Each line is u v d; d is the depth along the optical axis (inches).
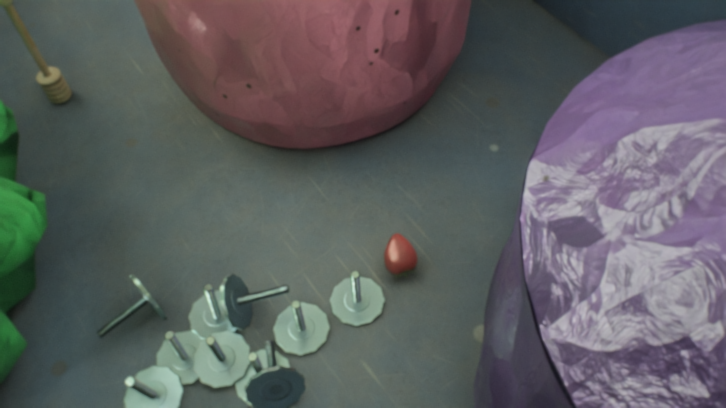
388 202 19.48
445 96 21.83
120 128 21.42
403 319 17.35
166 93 22.25
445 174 20.01
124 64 23.11
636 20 20.56
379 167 20.23
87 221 19.38
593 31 22.33
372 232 18.90
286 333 17.08
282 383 15.57
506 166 20.11
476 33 23.52
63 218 19.47
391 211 19.29
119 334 17.33
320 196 19.67
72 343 17.22
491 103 21.60
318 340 16.96
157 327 17.41
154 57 23.27
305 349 16.82
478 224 18.96
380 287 17.77
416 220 19.09
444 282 17.93
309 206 19.47
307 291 17.89
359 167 20.25
